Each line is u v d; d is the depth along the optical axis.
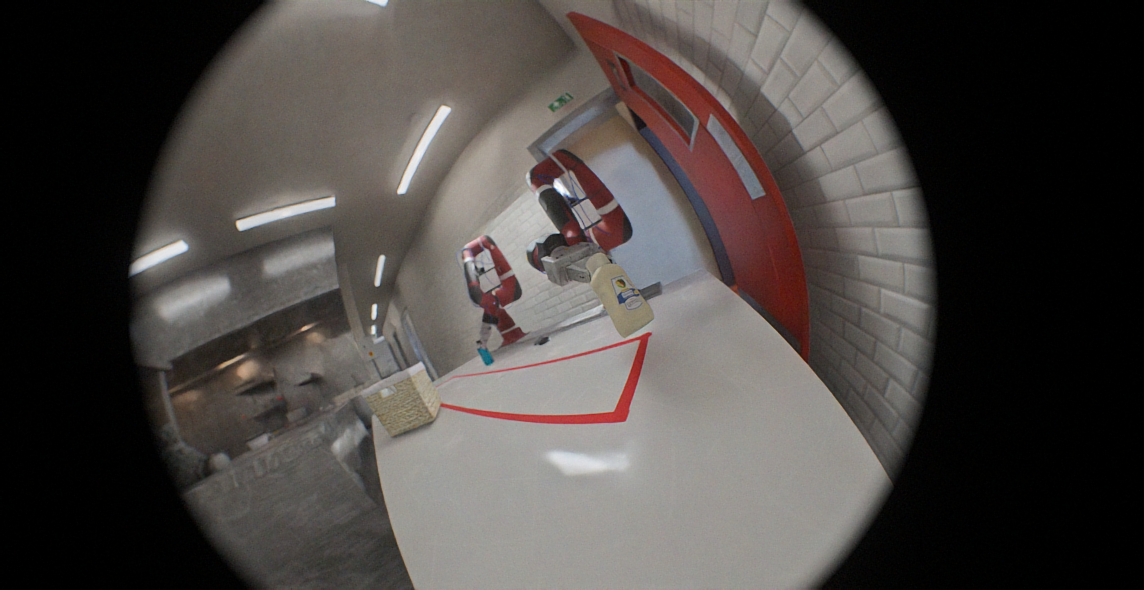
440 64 0.607
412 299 3.745
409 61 0.457
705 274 0.669
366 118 0.709
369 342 2.266
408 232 2.851
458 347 3.028
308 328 1.518
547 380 0.591
